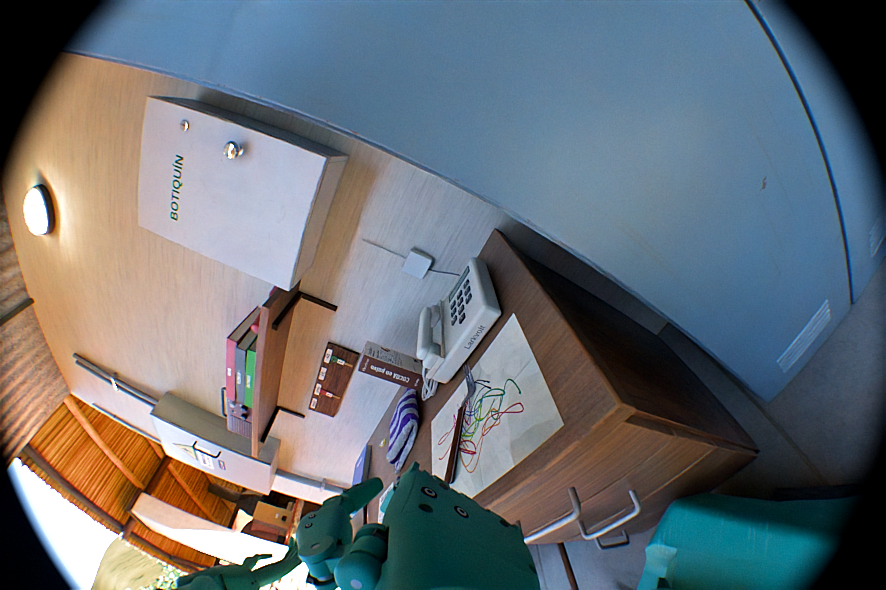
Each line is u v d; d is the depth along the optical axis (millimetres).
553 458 246
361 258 701
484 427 379
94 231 569
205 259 667
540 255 716
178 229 475
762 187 185
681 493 422
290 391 948
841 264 233
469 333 476
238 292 729
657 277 238
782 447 397
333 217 641
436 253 704
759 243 218
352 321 799
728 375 601
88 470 1747
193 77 132
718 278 240
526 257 663
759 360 326
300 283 727
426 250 699
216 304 745
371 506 714
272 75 142
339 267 710
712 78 140
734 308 264
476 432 393
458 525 100
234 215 476
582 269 741
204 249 505
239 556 2548
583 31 134
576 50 142
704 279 240
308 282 727
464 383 495
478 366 472
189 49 120
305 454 1180
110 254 618
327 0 120
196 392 955
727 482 486
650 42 133
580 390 252
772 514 231
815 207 190
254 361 625
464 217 659
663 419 279
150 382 929
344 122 165
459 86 157
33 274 597
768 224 205
